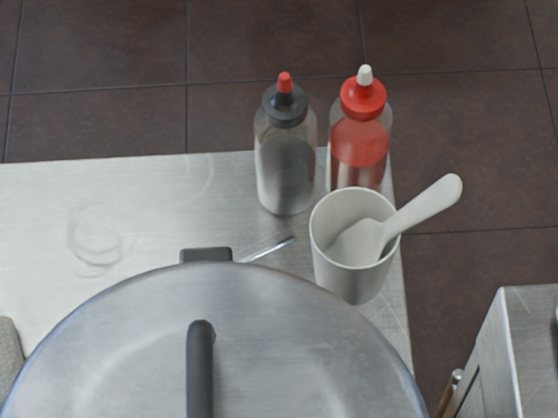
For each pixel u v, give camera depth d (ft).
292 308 2.222
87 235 3.367
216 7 7.455
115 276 3.289
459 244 6.430
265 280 2.272
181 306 2.219
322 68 7.150
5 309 3.237
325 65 7.163
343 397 2.097
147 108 7.010
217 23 7.377
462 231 6.477
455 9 7.403
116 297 2.259
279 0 7.475
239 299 2.230
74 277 3.290
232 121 6.939
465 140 6.823
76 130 6.933
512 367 2.079
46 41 7.336
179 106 7.012
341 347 2.172
